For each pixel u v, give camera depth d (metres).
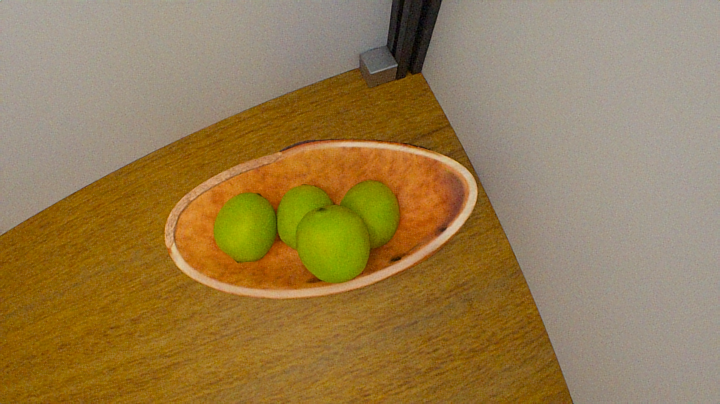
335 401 0.380
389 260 0.341
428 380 0.385
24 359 0.379
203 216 0.363
